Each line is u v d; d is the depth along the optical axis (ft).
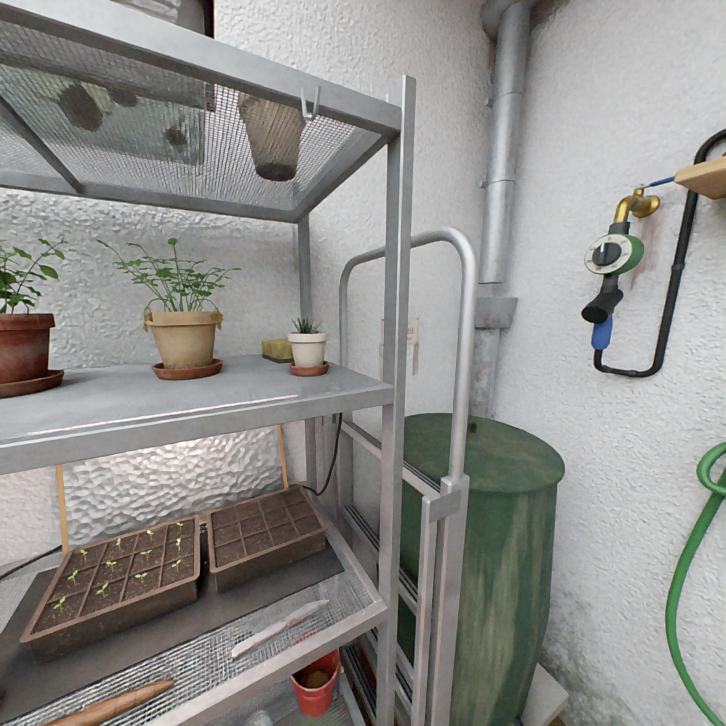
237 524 1.928
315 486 2.629
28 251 1.712
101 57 0.854
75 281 1.826
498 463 2.117
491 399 3.270
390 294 1.266
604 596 2.686
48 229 1.735
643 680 2.485
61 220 1.752
